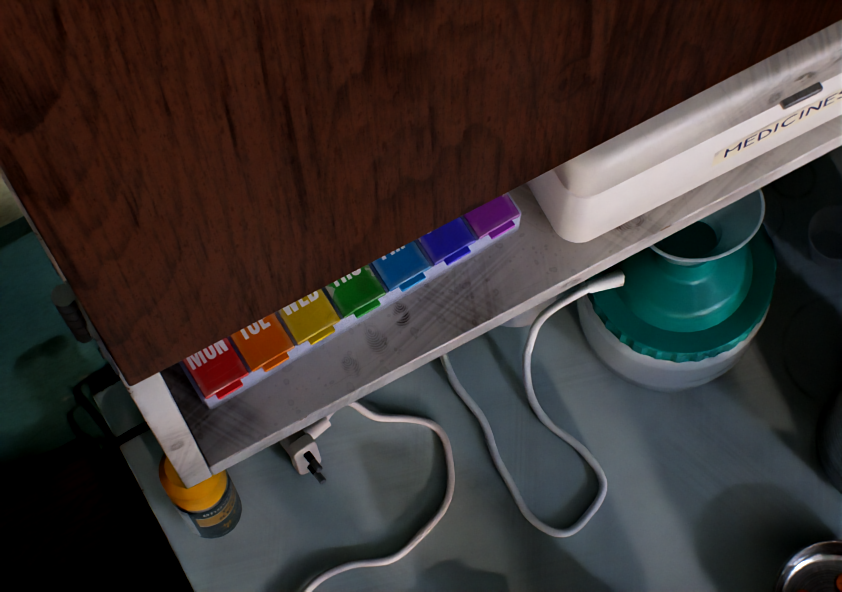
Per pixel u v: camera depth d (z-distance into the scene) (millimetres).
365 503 1341
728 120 960
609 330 1287
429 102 667
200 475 1004
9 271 1152
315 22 569
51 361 1316
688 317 1255
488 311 1024
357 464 1349
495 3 621
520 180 788
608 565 1327
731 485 1342
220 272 709
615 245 1034
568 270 1030
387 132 671
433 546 1332
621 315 1271
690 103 940
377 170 698
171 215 640
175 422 903
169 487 1214
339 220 724
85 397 1414
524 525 1336
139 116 565
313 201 694
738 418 1356
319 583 1320
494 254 1033
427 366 1369
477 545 1332
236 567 1329
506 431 1355
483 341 1374
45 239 608
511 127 729
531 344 1338
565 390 1363
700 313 1255
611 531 1334
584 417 1357
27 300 1204
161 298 702
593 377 1365
